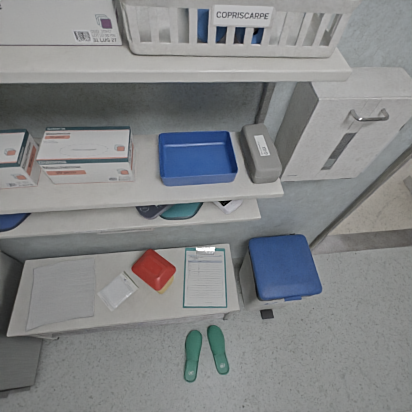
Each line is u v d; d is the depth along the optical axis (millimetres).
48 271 1321
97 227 798
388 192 2331
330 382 1556
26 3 311
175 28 329
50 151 558
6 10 314
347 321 1741
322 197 1201
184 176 601
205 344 1611
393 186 2371
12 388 1250
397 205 2264
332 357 1625
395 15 549
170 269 1185
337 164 779
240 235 1475
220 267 1396
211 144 714
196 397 1473
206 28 352
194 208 853
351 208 1282
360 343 1678
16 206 582
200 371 1537
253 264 1340
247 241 1567
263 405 1476
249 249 1421
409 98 591
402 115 634
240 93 670
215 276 1370
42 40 346
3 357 1200
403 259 2004
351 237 2068
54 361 1511
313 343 1658
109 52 356
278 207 1235
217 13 318
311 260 1360
